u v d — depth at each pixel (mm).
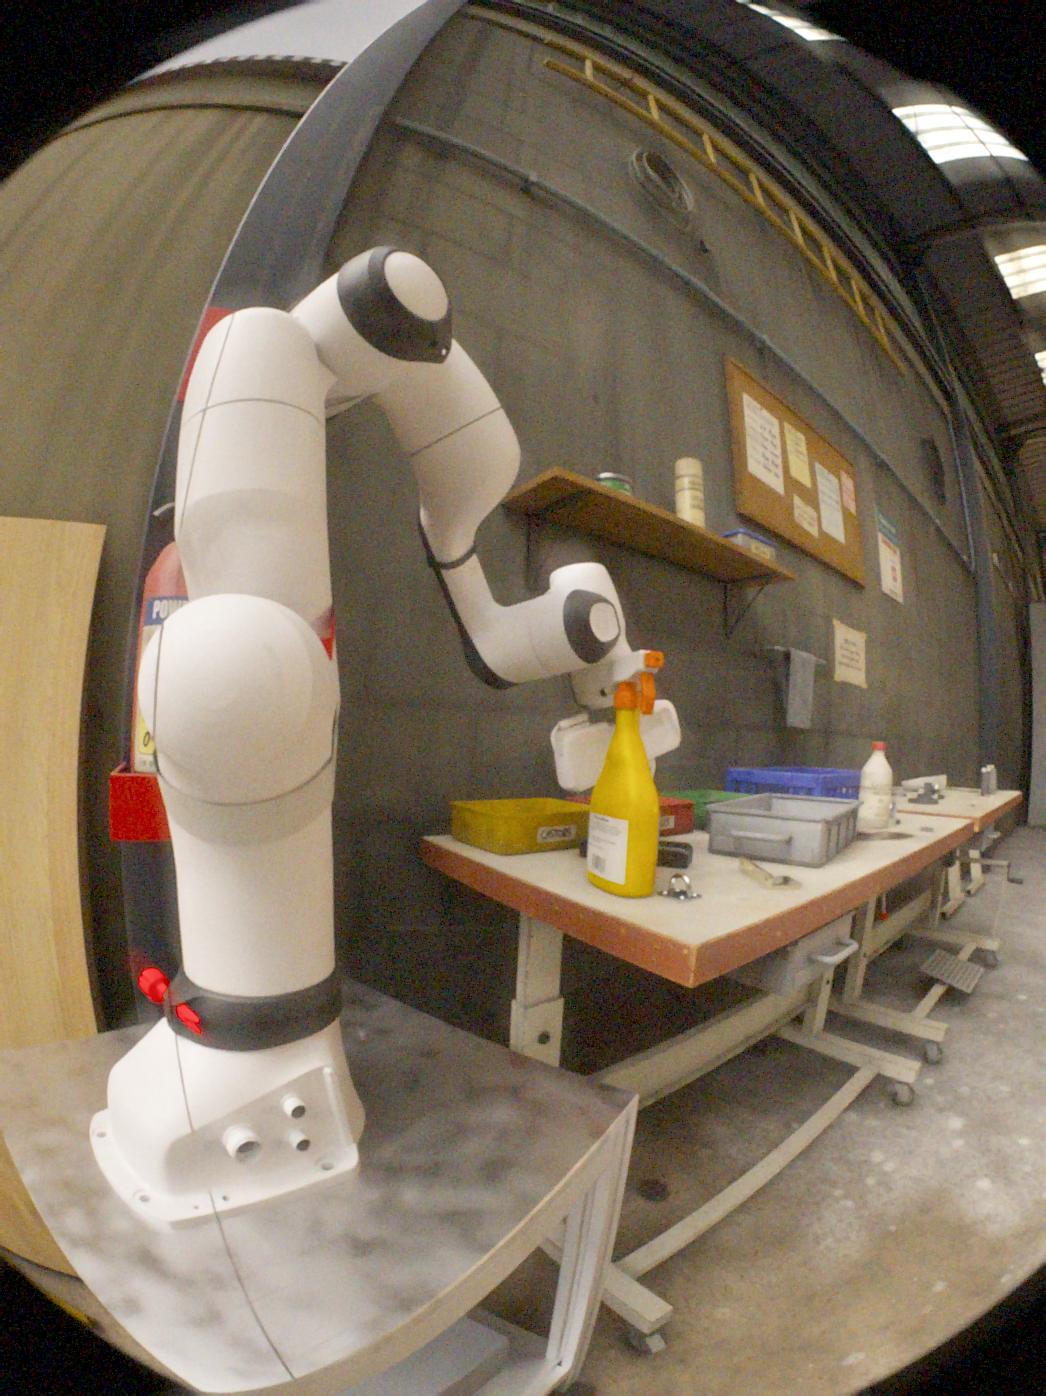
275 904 311
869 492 2124
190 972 309
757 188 1670
